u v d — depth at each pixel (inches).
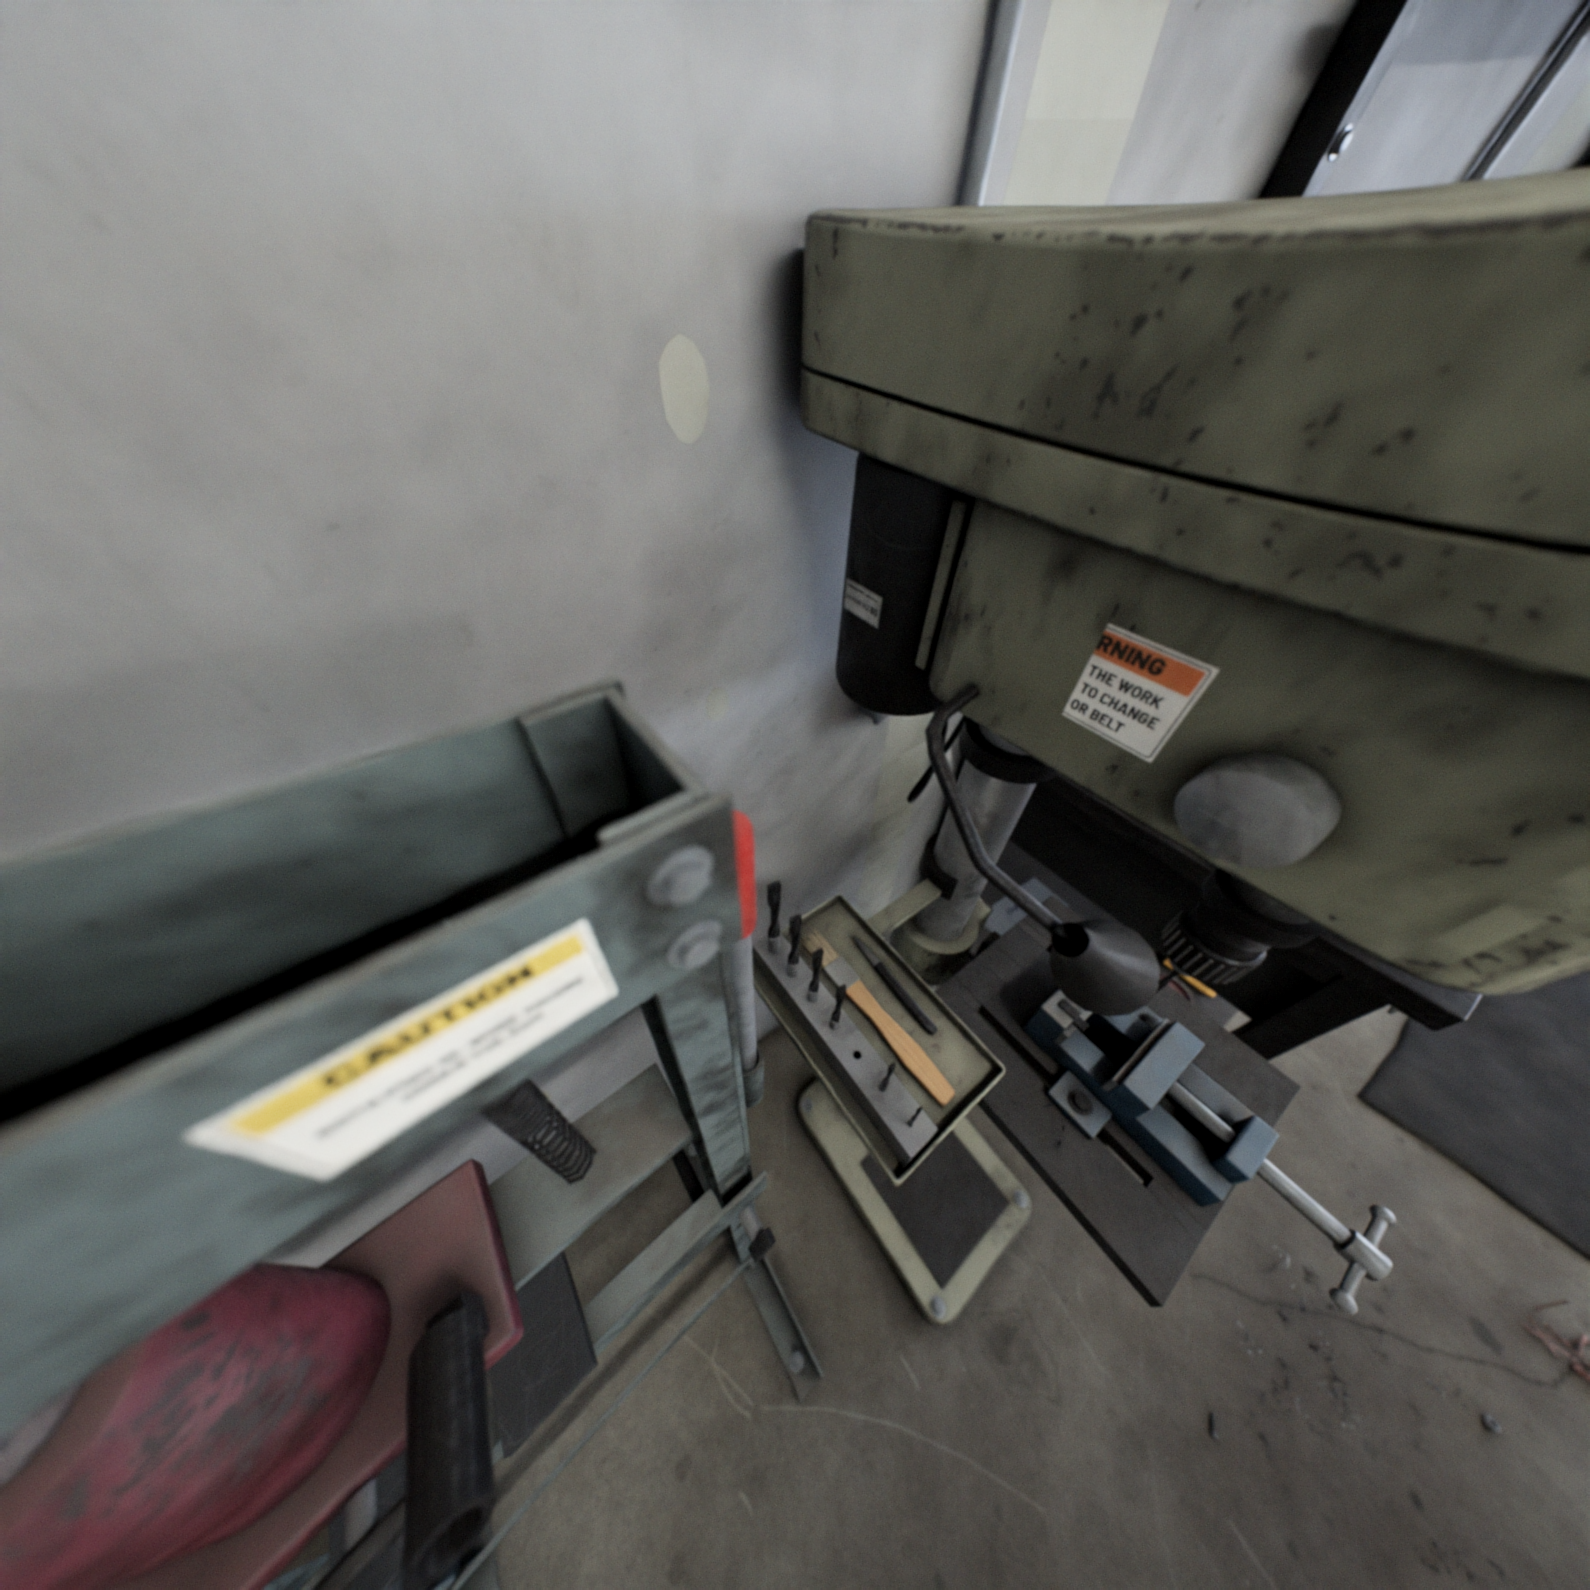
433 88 12.04
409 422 14.12
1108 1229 21.41
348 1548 12.88
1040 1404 43.91
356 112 11.71
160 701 14.68
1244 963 17.72
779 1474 41.36
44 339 11.29
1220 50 22.52
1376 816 11.68
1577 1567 42.73
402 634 16.52
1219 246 9.49
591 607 19.26
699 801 7.66
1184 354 10.15
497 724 8.64
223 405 12.57
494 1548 39.77
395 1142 7.72
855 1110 19.93
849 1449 42.10
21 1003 7.53
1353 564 9.61
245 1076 5.68
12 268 10.85
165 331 11.80
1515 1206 54.36
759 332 17.59
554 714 8.80
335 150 11.77
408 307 13.17
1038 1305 47.13
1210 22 21.66
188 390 12.26
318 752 17.16
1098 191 22.45
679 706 24.28
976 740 20.60
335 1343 12.80
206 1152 5.99
